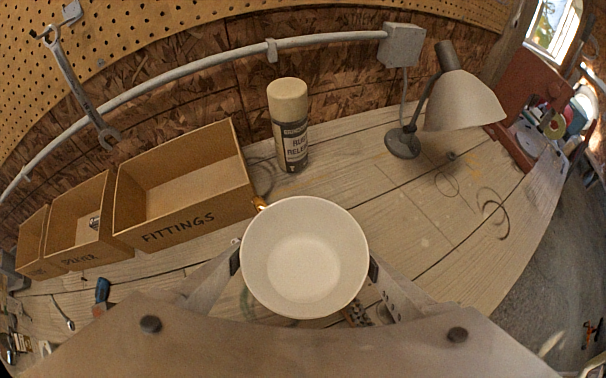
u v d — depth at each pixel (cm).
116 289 26.9
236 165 46.1
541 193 42.7
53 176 23.9
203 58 28.4
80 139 25.0
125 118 29.3
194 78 31.8
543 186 44.4
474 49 53.2
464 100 25.3
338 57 41.1
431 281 32.2
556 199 41.0
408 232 38.1
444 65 29.1
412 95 61.6
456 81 26.8
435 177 45.8
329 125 54.6
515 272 30.4
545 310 67.2
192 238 35.7
